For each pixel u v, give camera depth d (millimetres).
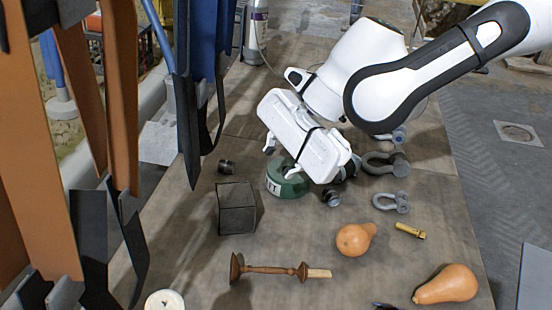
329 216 1003
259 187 1062
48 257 421
